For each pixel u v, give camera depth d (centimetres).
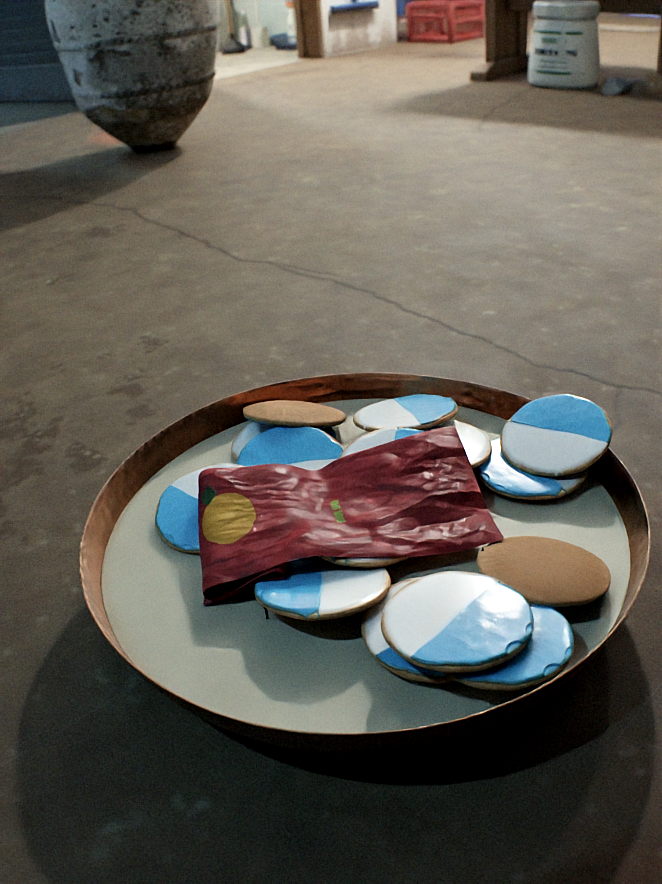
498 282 121.3
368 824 49.1
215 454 77.8
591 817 48.1
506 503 68.2
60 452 89.1
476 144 201.8
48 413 96.9
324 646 56.2
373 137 215.8
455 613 52.7
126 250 147.6
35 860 48.0
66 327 119.0
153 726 56.8
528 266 126.3
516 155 189.8
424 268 128.0
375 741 47.0
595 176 170.7
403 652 50.0
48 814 50.8
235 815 50.3
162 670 55.2
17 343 115.7
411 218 150.8
